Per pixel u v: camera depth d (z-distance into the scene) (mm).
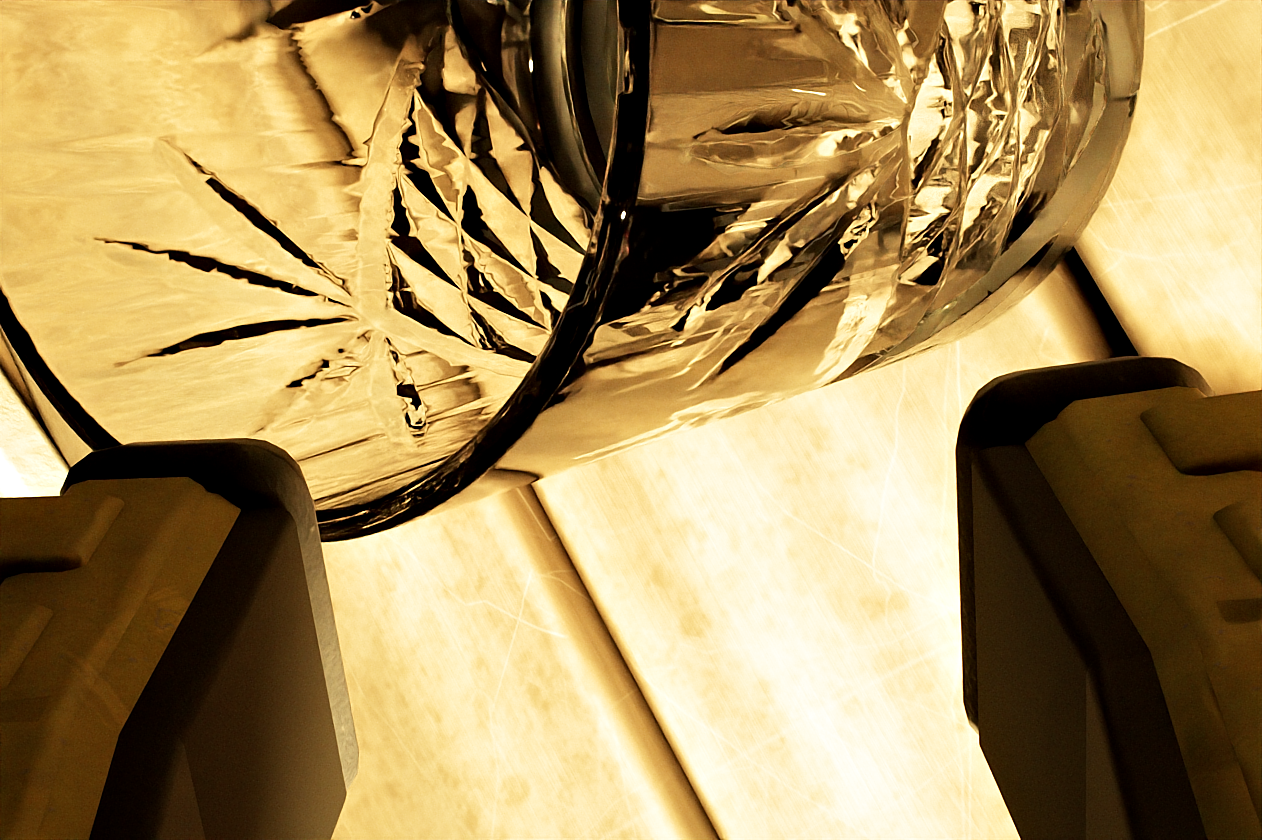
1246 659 87
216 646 100
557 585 293
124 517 108
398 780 311
